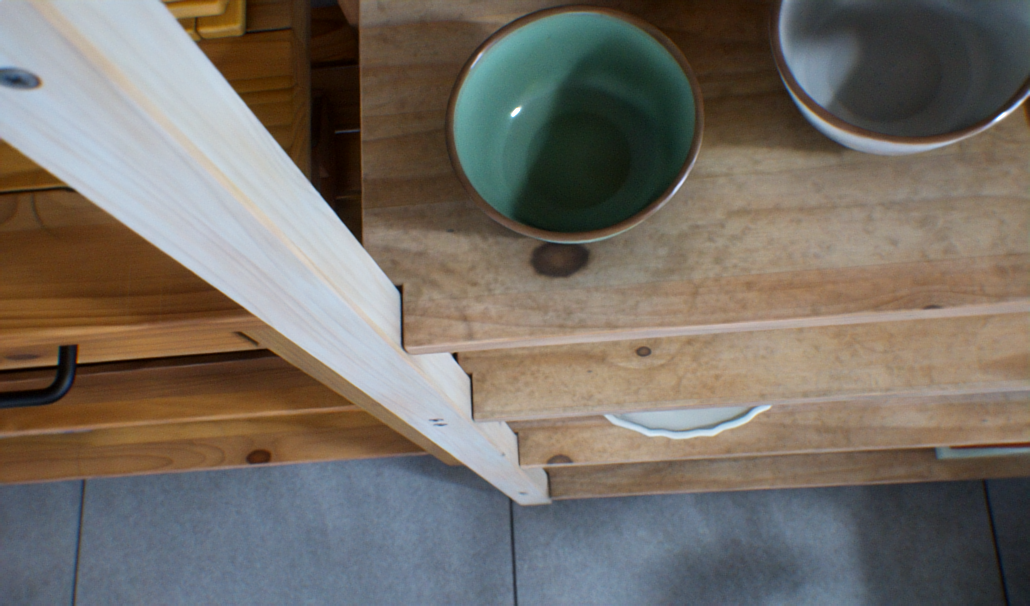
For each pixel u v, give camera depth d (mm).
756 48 531
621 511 1371
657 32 477
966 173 499
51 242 617
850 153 509
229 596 1407
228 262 366
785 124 518
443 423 722
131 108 253
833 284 492
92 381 992
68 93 245
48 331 602
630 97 515
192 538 1435
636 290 504
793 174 510
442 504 1404
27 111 252
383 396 617
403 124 545
